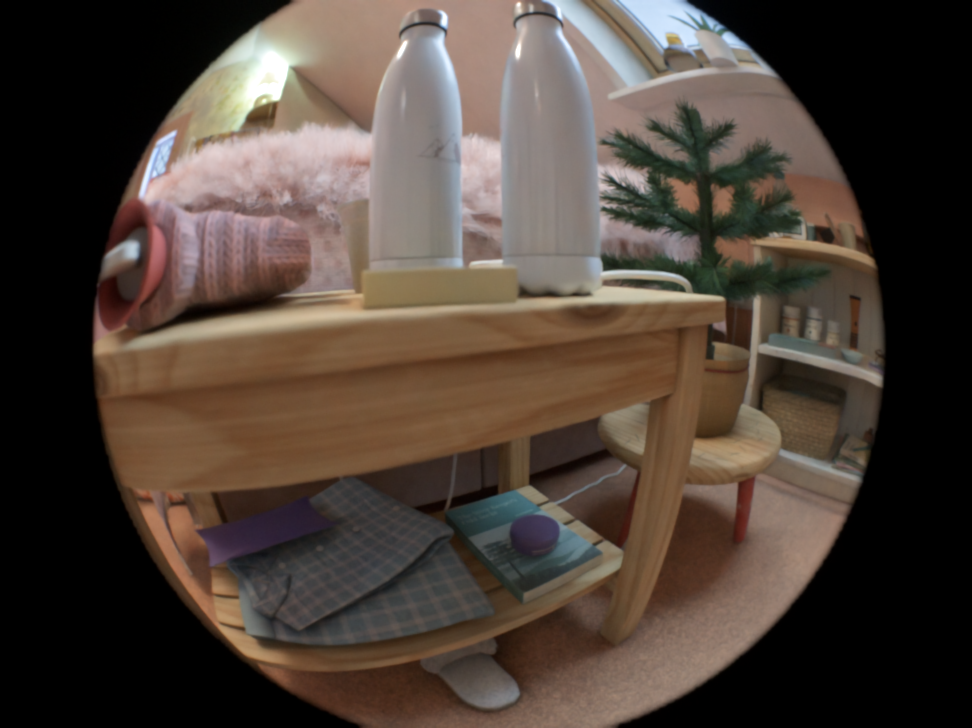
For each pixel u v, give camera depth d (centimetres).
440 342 17.8
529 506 50.7
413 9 104.4
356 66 162.3
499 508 50.5
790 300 86.6
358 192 46.9
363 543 39.7
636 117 107.2
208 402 14.6
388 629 28.3
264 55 177.4
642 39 88.0
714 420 50.1
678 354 30.6
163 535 44.8
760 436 48.9
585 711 25.0
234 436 15.4
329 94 205.3
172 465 13.5
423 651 27.4
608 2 78.0
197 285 16.2
